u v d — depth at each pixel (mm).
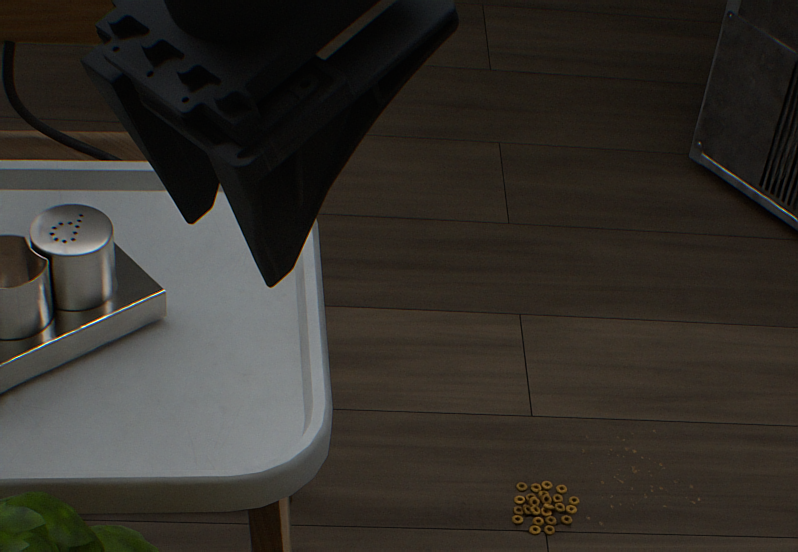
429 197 2187
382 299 2042
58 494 790
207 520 1773
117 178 950
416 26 559
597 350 2034
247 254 932
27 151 1276
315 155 583
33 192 943
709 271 2165
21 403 834
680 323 2088
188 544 1748
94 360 861
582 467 1900
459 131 2293
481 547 1801
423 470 1863
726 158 2248
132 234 930
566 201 2221
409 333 2008
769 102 2143
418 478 1854
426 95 2340
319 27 536
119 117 596
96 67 576
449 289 2071
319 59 550
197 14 528
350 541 1781
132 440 828
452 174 2227
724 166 2258
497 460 1889
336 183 2181
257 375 869
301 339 888
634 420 1962
